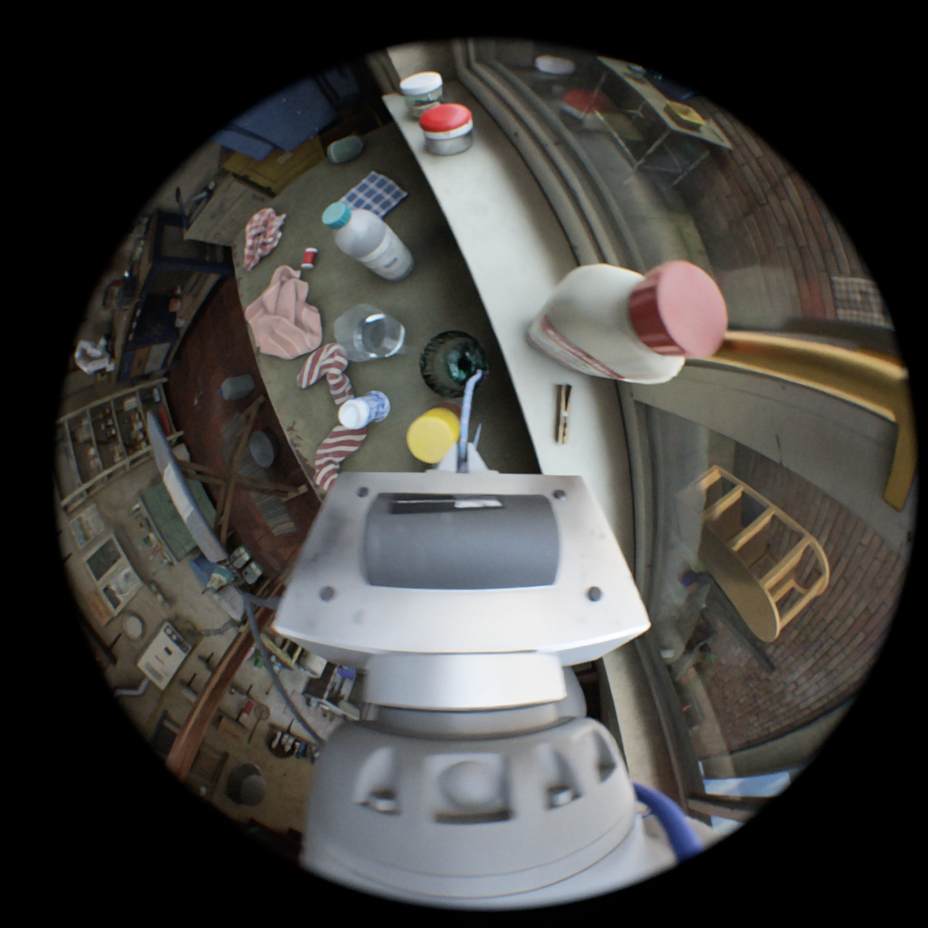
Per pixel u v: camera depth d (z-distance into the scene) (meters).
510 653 0.058
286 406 0.503
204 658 1.107
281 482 1.653
